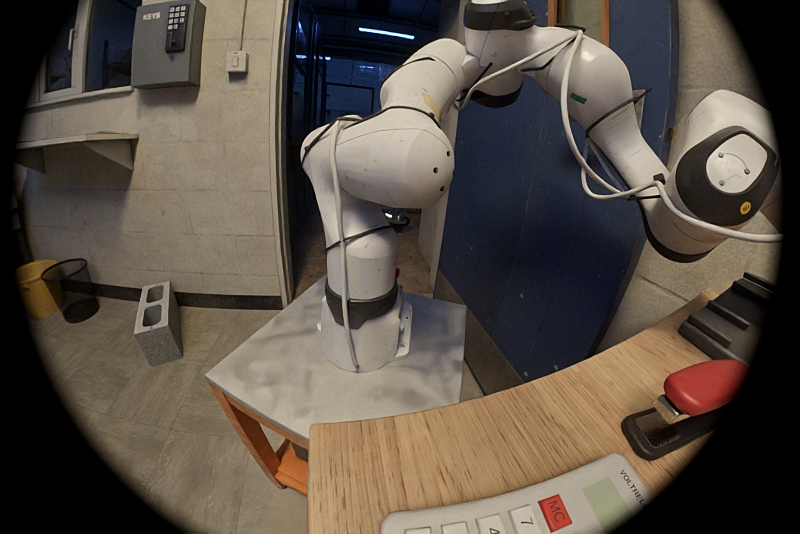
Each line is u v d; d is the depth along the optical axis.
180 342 0.831
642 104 0.324
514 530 0.059
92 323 0.742
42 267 0.705
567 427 0.119
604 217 0.424
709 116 0.146
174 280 1.024
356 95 8.590
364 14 6.411
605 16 0.356
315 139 0.307
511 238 0.729
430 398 0.311
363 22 6.827
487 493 0.087
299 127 2.674
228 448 0.504
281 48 0.893
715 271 0.273
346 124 0.299
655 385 0.134
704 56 0.257
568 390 0.149
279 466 0.413
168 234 0.956
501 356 0.729
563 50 0.269
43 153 0.639
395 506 0.082
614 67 0.230
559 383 0.157
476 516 0.069
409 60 0.344
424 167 0.227
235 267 1.083
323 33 7.292
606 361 0.172
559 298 0.530
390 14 6.465
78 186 0.756
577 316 0.471
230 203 0.993
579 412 0.129
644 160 0.257
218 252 1.042
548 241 0.579
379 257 0.316
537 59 0.314
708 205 0.131
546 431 0.119
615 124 0.268
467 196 1.016
